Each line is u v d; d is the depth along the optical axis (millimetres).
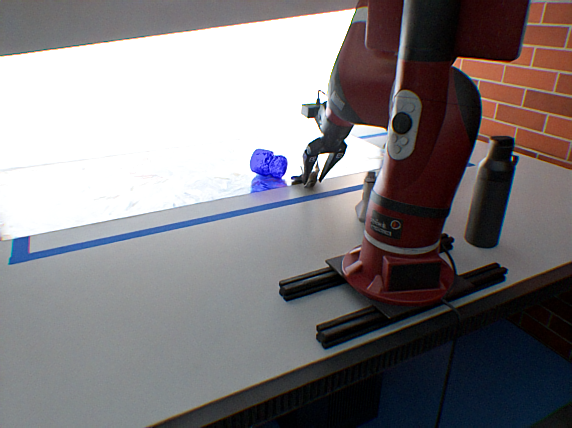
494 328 1759
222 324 760
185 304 809
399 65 675
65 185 1322
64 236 1040
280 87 1905
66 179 1366
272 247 998
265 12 1751
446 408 1412
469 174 1426
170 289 851
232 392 628
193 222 1108
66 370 664
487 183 939
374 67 786
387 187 732
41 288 852
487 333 1732
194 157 1563
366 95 790
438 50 637
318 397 673
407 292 769
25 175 1396
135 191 1283
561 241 1029
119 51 1565
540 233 1064
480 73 1849
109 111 1625
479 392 1470
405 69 664
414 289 772
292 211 1169
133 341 721
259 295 835
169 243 1012
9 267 918
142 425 579
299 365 675
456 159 701
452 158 699
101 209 1172
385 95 762
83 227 1081
